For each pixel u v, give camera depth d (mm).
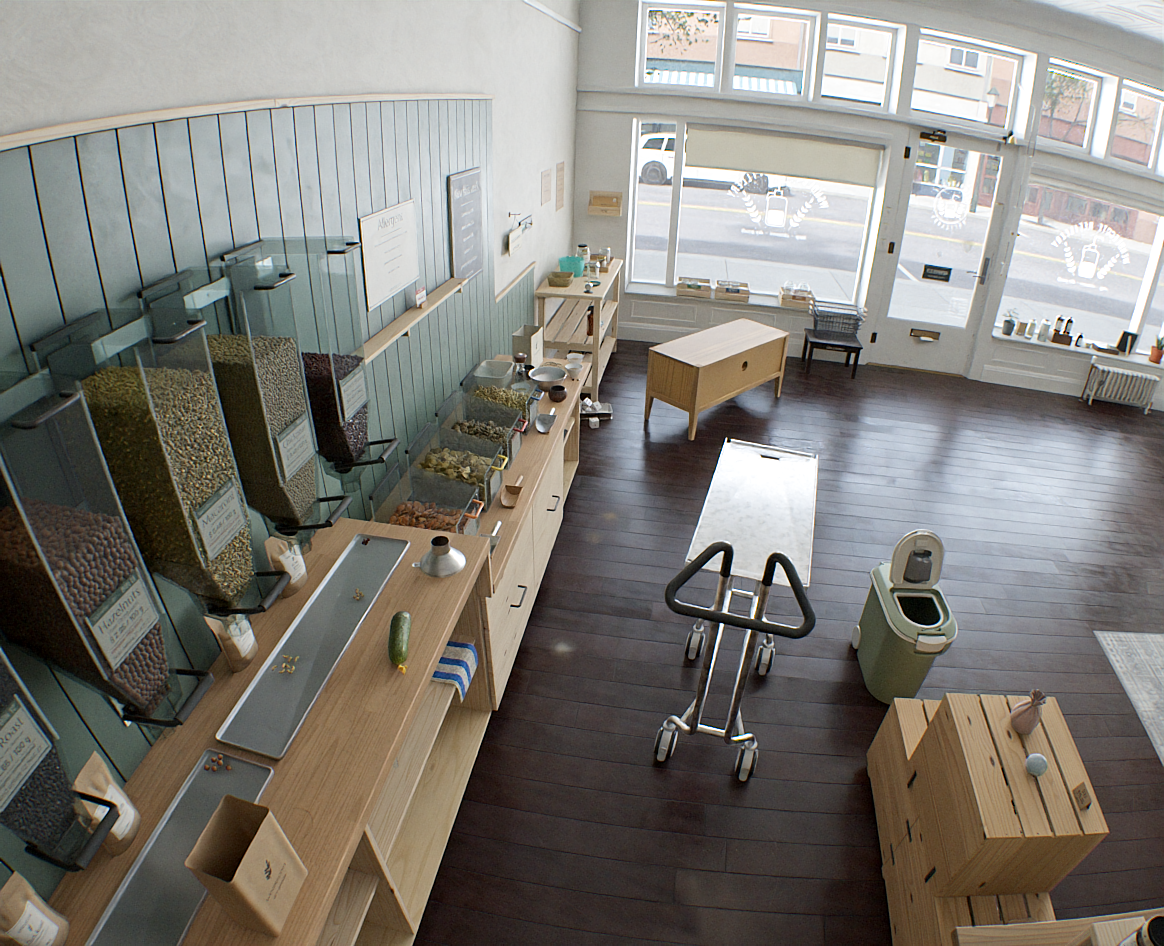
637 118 4962
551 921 1722
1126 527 3586
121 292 1010
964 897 1421
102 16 827
